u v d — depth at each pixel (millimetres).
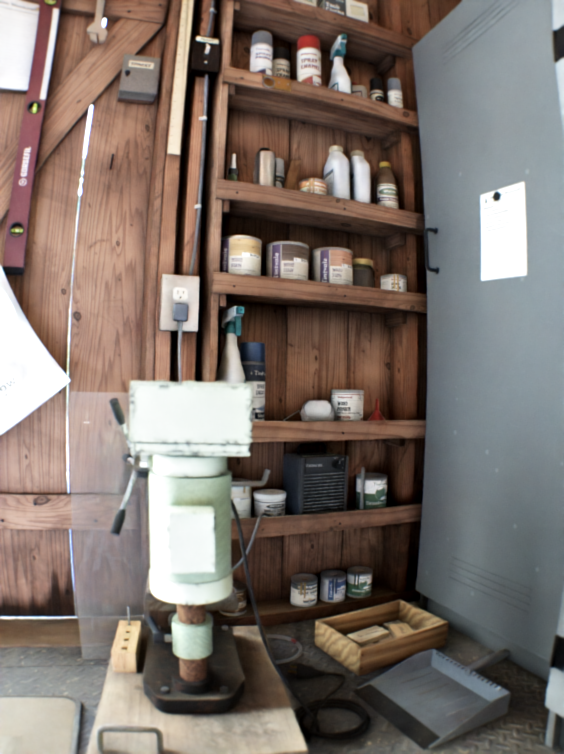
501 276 1120
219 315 1385
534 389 1028
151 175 1324
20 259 1179
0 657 1021
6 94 1194
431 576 1332
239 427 668
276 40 1427
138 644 964
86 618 1290
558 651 741
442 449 1323
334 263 1345
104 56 1264
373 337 1535
